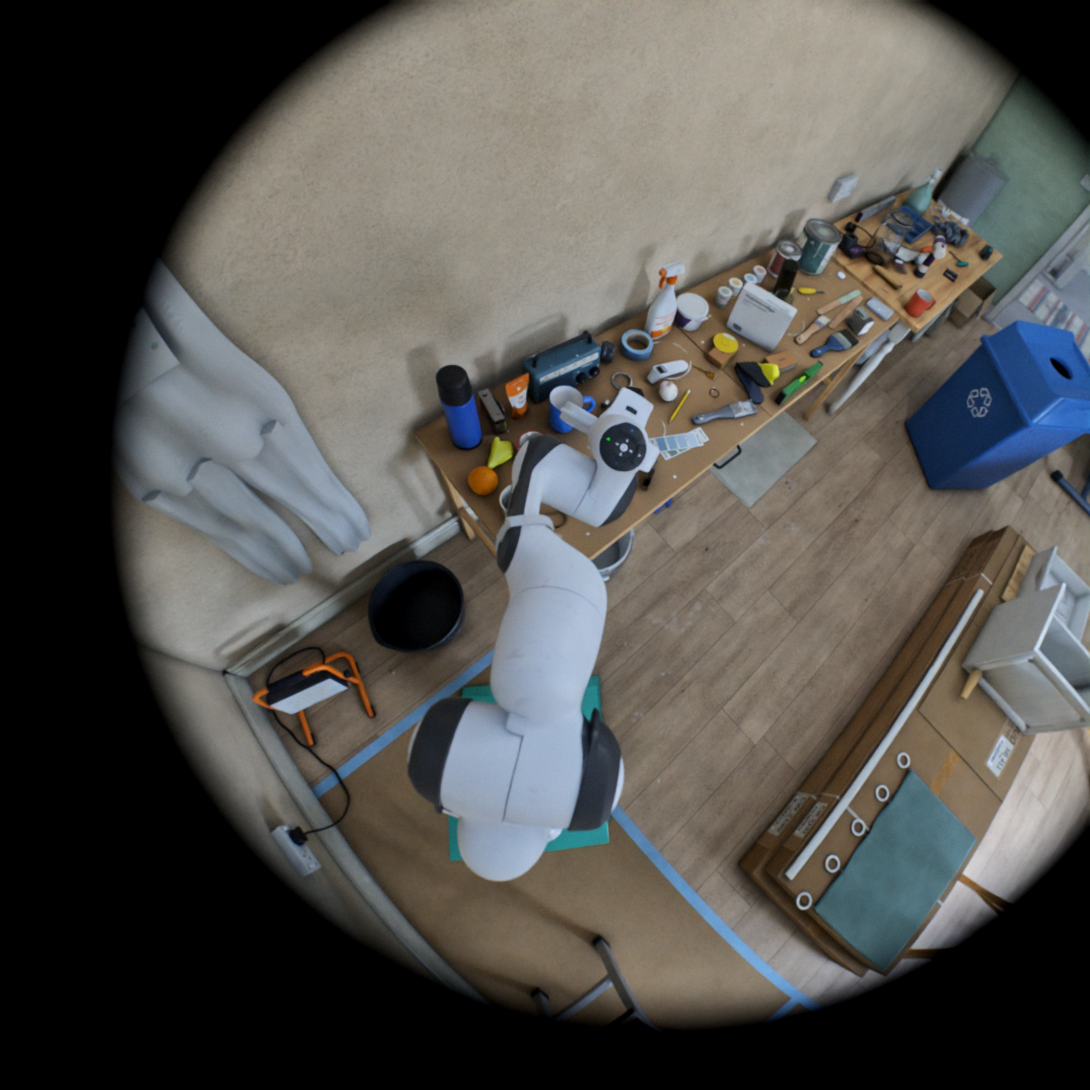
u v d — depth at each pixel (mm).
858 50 1282
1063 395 1799
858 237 2158
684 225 1433
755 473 2322
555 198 1016
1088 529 2674
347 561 1500
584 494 699
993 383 2083
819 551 2204
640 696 1761
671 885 1487
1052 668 1474
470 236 939
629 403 807
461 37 623
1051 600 1629
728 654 1900
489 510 1183
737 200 1523
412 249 866
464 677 1663
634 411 807
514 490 642
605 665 1786
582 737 453
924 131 2117
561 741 446
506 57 698
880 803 1511
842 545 2244
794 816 1556
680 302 1568
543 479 673
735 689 1842
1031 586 1944
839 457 2488
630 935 1390
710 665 1866
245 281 674
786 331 1716
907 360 2983
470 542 1891
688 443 1398
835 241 1802
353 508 1228
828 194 1956
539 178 945
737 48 1000
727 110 1153
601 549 1204
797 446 2449
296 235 686
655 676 1805
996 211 2981
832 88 1365
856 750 1659
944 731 1665
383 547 1603
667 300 1437
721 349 1564
